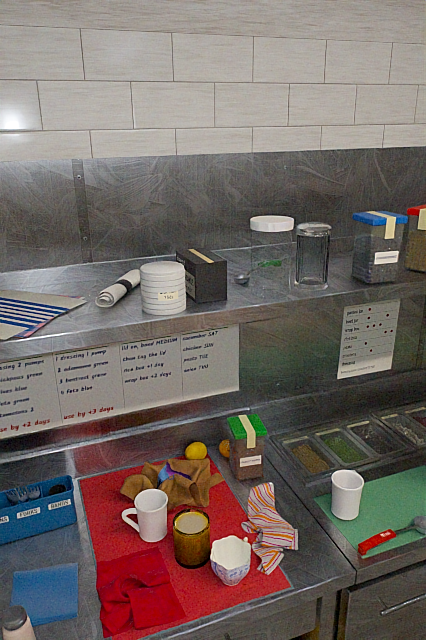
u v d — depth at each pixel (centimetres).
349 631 119.3
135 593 100.0
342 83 130.5
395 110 138.5
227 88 120.6
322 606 112.7
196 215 127.6
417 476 136.4
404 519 121.6
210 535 117.7
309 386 159.2
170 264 100.5
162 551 113.5
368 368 165.2
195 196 125.9
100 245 121.5
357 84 132.1
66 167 113.2
